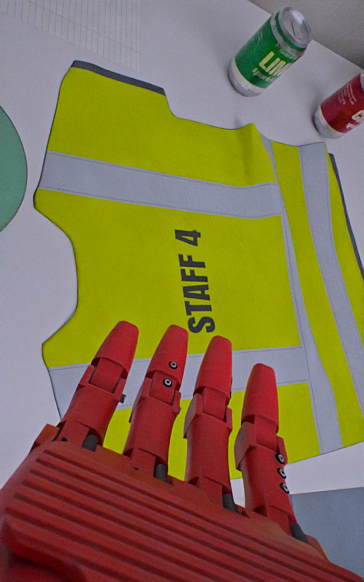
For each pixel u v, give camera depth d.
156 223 0.541
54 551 0.063
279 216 0.629
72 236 0.476
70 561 0.063
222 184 0.618
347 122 0.734
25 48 0.512
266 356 0.576
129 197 0.530
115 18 0.596
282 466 0.150
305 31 0.622
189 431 0.155
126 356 0.162
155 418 0.143
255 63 0.638
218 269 0.573
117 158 0.536
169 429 0.143
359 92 0.696
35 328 0.433
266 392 0.178
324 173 0.718
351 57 0.908
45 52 0.525
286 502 0.134
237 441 0.166
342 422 0.613
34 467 0.079
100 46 0.570
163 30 0.640
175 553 0.073
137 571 0.065
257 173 0.632
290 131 0.736
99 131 0.532
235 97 0.685
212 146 0.626
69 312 0.455
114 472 0.089
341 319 0.674
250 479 0.142
